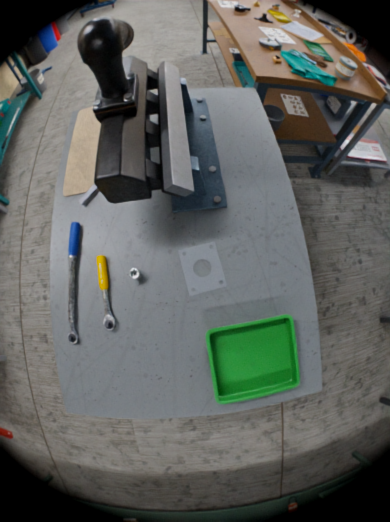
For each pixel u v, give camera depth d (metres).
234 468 1.175
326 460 1.146
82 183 0.691
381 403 1.235
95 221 0.665
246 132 0.735
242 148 0.719
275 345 0.583
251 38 0.844
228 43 1.479
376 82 0.738
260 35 0.859
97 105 0.431
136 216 0.667
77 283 0.625
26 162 1.717
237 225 0.659
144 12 2.488
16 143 1.786
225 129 0.737
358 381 1.298
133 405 0.550
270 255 0.640
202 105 0.751
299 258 0.638
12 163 1.726
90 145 0.726
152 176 0.497
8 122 1.642
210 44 2.095
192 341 0.592
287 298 0.614
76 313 0.606
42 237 1.549
